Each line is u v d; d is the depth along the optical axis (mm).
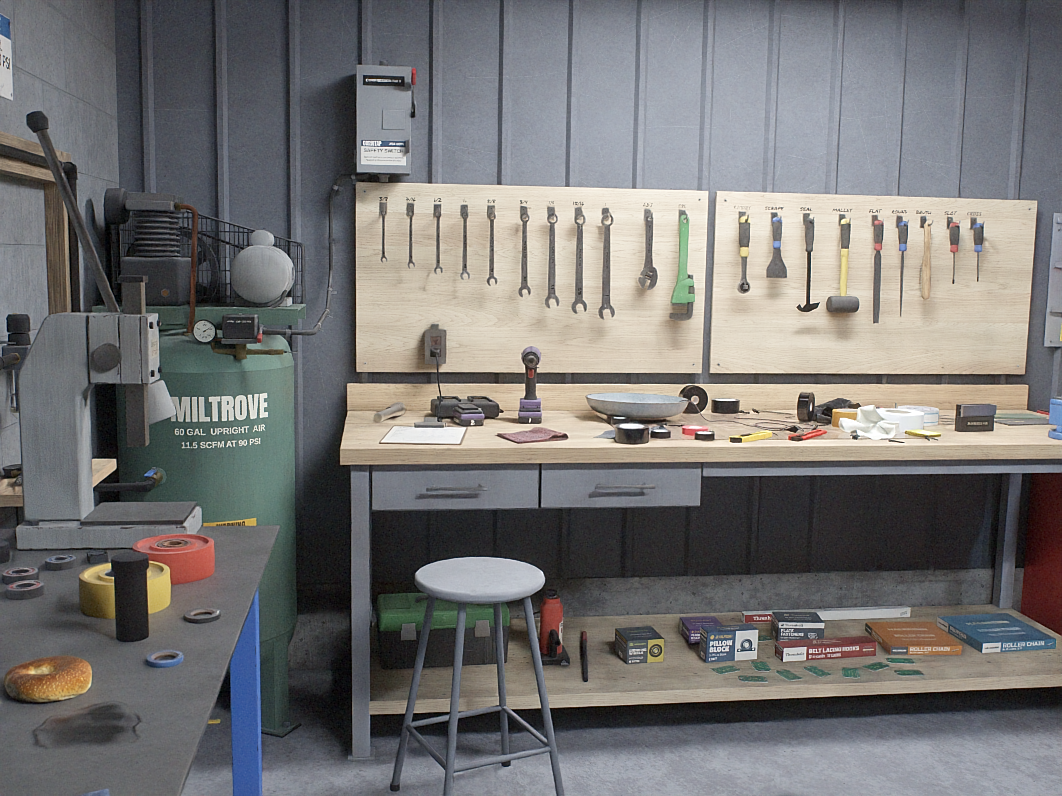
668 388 3769
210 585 1698
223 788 2899
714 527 3898
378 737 3229
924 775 3041
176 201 3136
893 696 3600
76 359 1878
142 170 3475
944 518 4013
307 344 3623
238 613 1568
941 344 3879
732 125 3715
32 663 1296
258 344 3080
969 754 3176
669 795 2907
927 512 4000
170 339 3004
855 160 3788
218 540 1965
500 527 3777
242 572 1770
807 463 3149
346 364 3649
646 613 3890
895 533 3995
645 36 3620
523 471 3040
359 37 3509
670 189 3715
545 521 3812
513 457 2991
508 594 2619
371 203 3552
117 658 1384
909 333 3858
